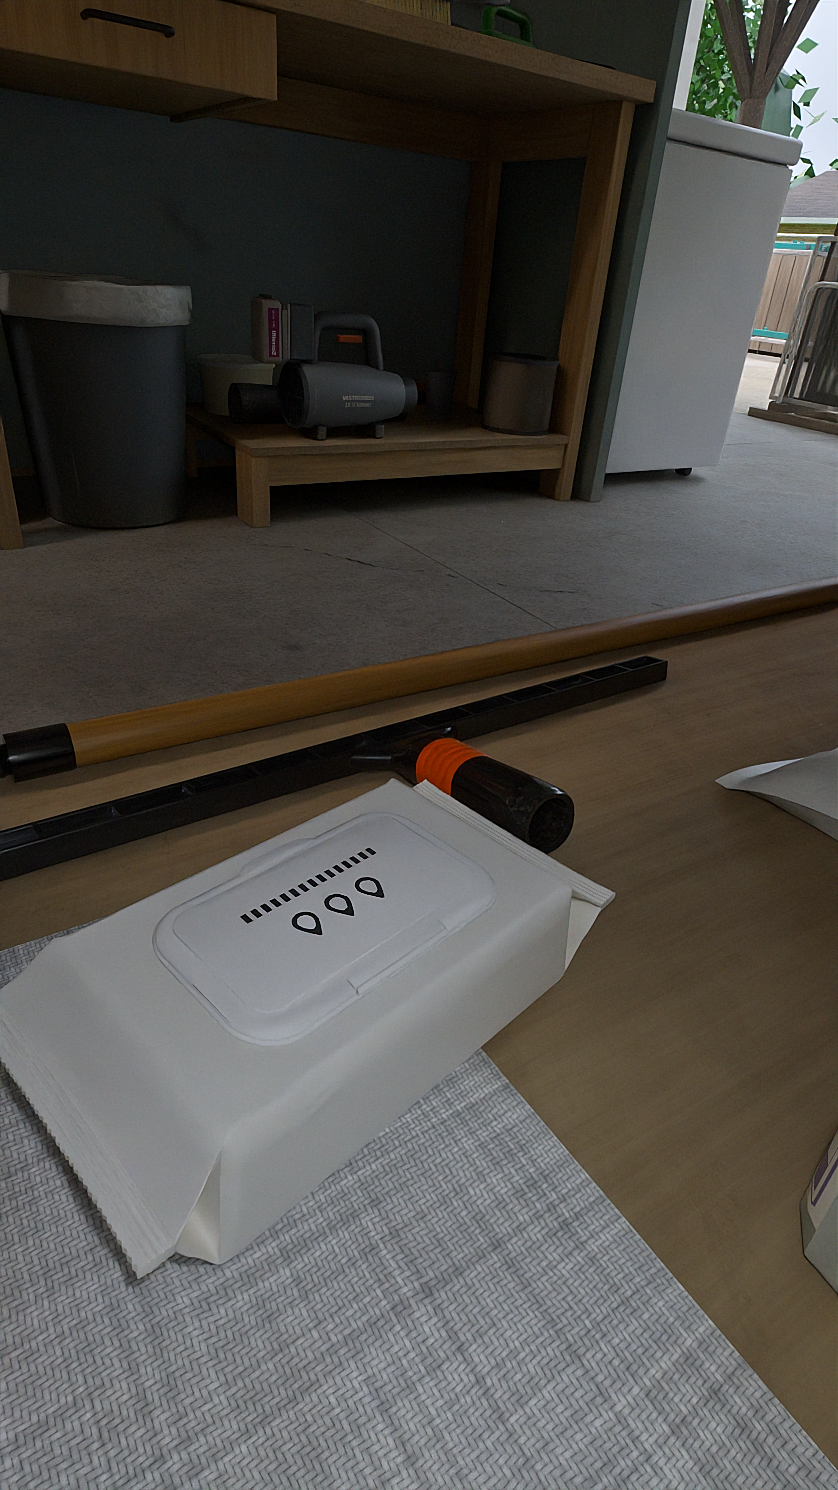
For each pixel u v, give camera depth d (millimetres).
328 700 497
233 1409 200
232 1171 213
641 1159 268
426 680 533
